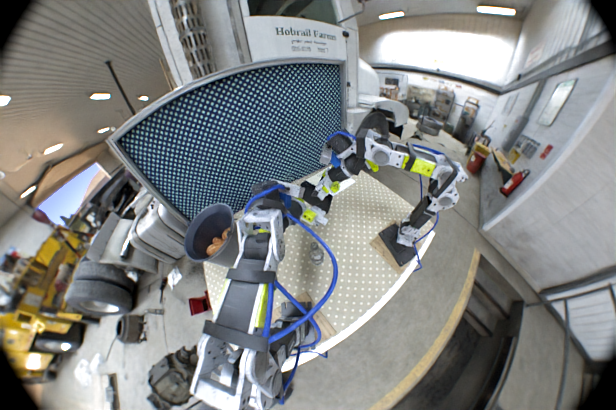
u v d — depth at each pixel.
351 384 0.399
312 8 2.164
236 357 0.088
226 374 0.059
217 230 0.638
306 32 0.511
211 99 0.365
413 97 4.398
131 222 0.678
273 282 0.151
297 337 0.218
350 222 0.680
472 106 2.258
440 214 1.355
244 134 0.558
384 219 0.660
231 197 0.724
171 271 1.156
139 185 0.969
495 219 0.718
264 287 0.147
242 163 0.647
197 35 0.200
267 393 0.050
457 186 1.636
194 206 0.592
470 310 0.617
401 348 0.531
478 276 0.748
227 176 0.635
